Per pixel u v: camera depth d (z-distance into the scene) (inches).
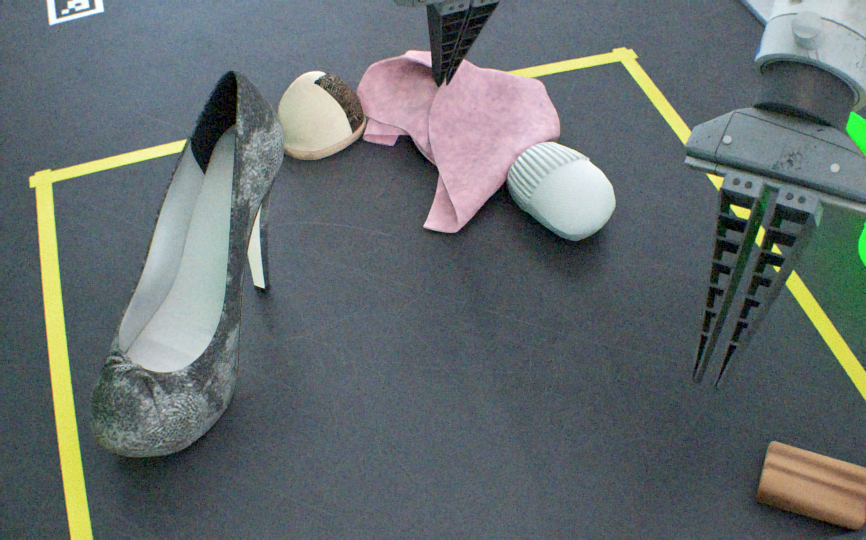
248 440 26.34
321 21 39.14
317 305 29.45
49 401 27.03
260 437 26.41
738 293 29.83
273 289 29.85
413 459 26.01
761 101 22.76
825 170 21.84
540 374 27.84
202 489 25.31
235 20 39.26
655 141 34.43
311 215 31.91
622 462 25.95
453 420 26.83
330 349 28.38
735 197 23.23
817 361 28.11
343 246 31.02
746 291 22.20
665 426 26.69
